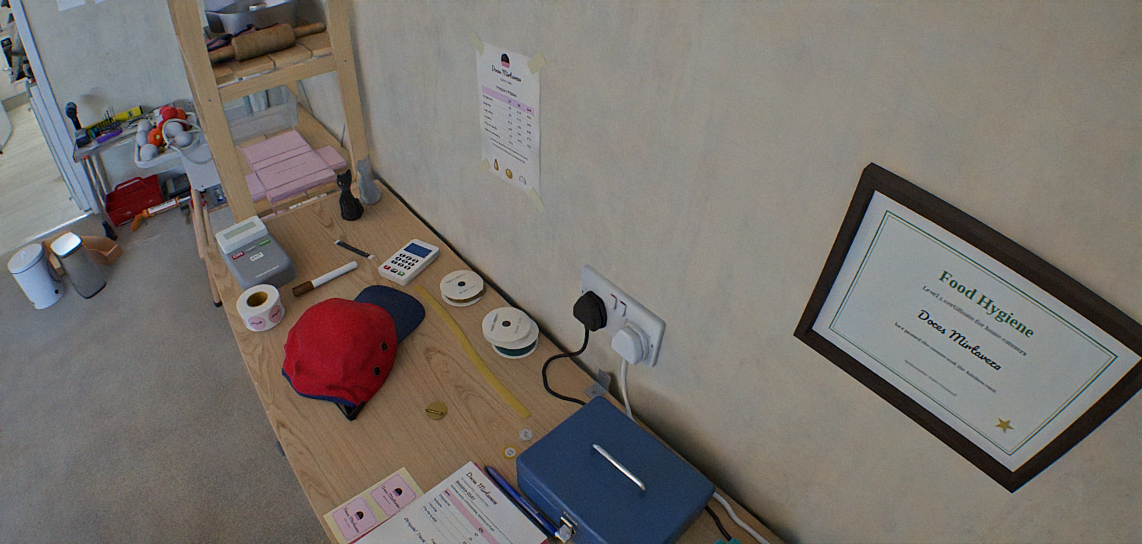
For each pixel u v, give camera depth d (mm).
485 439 702
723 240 509
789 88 387
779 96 397
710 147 474
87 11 1865
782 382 521
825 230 415
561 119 624
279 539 1239
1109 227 236
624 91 526
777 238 458
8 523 1042
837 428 484
